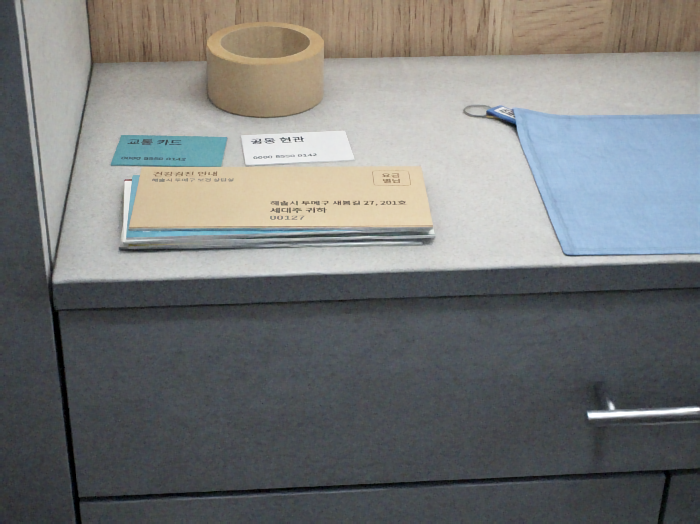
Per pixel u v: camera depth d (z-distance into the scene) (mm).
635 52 1246
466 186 1001
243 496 990
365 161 1035
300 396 947
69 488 970
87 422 942
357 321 920
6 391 922
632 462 1007
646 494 1025
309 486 990
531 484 1009
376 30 1211
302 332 920
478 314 926
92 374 922
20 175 840
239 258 902
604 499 1023
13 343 903
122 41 1195
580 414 979
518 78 1186
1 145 829
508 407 970
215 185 965
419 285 900
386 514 1011
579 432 988
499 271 900
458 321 927
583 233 936
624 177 1014
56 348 913
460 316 925
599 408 978
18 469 957
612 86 1174
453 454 987
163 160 1027
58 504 977
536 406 971
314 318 915
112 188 989
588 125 1097
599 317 937
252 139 1063
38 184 852
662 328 946
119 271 884
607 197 985
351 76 1184
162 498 986
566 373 959
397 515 1012
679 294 933
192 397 939
